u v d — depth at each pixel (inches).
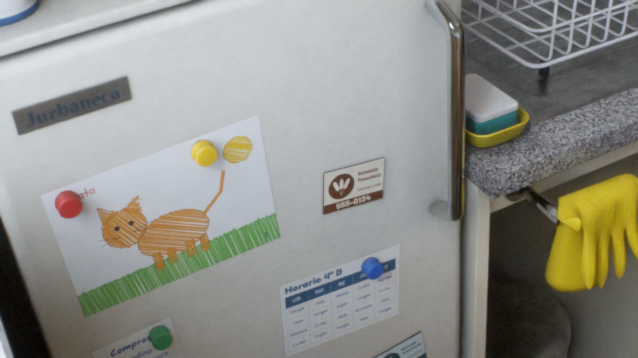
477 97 41.28
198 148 32.89
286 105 34.13
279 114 34.18
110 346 35.88
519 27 48.22
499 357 57.93
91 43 29.48
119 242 33.67
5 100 28.95
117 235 33.47
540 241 67.10
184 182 33.70
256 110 33.62
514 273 72.16
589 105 42.91
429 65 36.34
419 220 40.43
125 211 33.13
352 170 37.09
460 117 35.82
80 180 31.65
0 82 28.57
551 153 39.97
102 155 31.58
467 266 43.87
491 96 41.25
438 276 42.88
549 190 63.82
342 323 41.40
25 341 61.07
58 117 30.02
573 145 40.33
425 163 38.88
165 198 33.66
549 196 64.07
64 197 31.33
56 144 30.55
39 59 28.91
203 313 37.29
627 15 50.57
